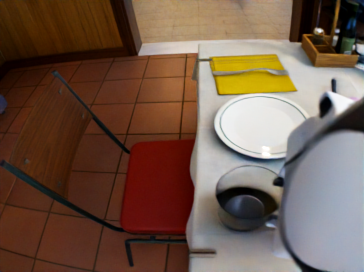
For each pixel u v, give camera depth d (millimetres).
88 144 1544
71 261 988
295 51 742
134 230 679
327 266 67
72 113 722
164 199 738
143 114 1686
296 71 665
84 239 1078
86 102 1855
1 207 1238
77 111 742
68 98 714
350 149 78
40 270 947
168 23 2733
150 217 697
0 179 1395
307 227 81
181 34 2484
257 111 561
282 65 688
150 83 1926
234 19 2650
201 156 500
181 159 842
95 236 1089
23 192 1312
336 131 91
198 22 2669
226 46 801
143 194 759
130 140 1531
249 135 514
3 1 1865
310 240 78
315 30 670
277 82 635
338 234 66
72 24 2055
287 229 95
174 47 2292
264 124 530
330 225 71
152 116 1661
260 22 2544
